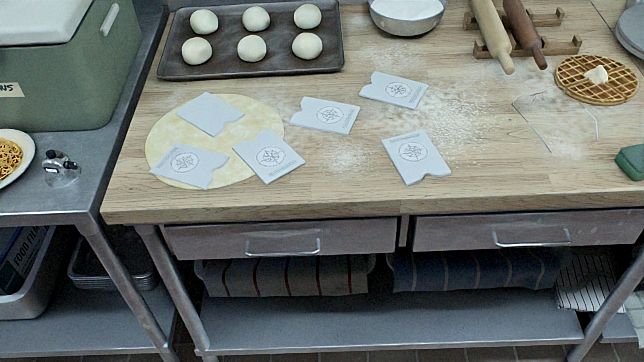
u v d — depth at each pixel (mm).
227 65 1310
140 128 1163
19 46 1004
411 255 1547
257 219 1061
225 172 1055
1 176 1061
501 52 1200
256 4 1469
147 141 1129
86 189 1043
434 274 1471
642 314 1535
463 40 1341
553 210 1057
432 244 1127
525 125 1114
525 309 1567
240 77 1273
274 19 1450
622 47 1291
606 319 1416
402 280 1484
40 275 1553
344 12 1461
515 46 1275
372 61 1297
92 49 1096
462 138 1095
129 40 1306
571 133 1091
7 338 1544
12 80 1057
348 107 1169
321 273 1480
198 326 1430
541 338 1503
